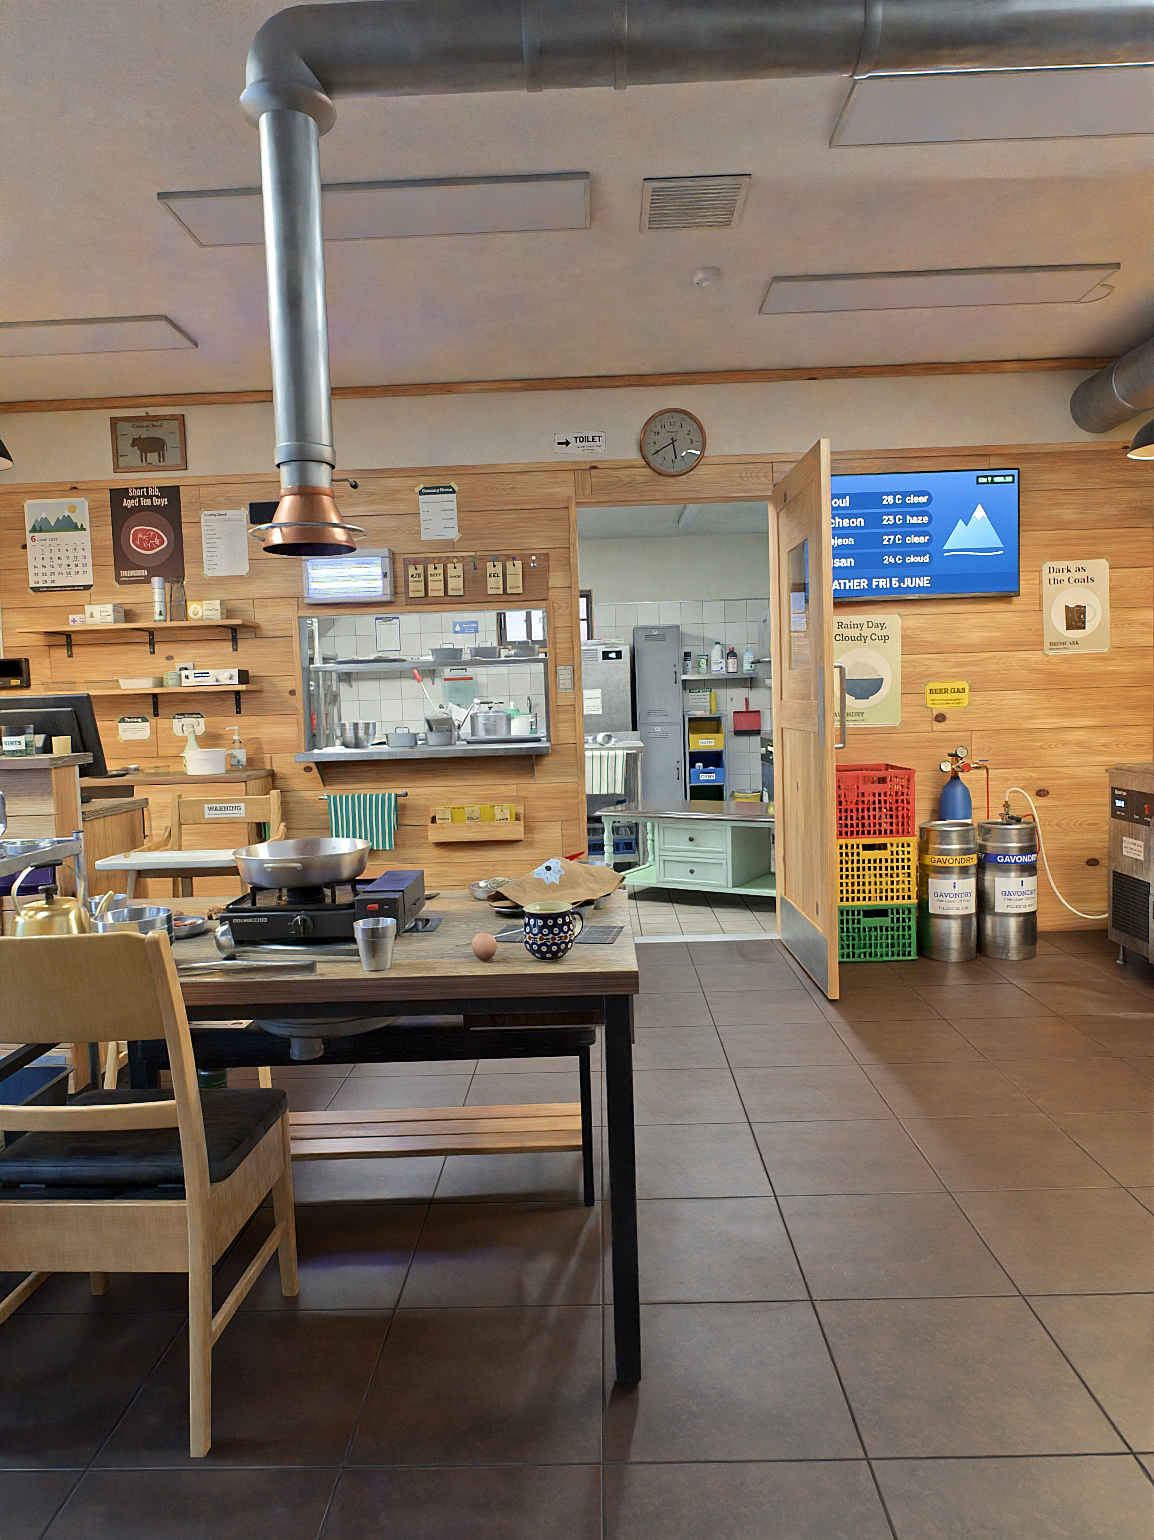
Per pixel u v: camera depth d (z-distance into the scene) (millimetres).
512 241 3128
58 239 3004
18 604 4646
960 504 4447
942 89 2364
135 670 4657
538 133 2531
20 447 4596
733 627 9139
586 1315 1881
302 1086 3066
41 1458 1559
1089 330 4090
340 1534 1399
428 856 4692
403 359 4173
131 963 1472
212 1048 2243
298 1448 1565
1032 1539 1350
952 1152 2488
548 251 3207
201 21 2071
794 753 4229
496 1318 1881
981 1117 2683
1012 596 4475
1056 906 4649
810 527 3801
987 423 4501
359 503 4581
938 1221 2169
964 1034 3325
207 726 4669
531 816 4669
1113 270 3440
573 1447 1549
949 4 1785
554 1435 1576
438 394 4521
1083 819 4618
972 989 3812
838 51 1828
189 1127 1551
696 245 3199
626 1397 1656
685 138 2577
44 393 4445
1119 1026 3347
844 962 4247
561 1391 1676
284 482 1905
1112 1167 2380
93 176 2657
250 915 1865
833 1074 3020
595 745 6439
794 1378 1688
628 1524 1400
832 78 2340
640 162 2687
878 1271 1991
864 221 3070
